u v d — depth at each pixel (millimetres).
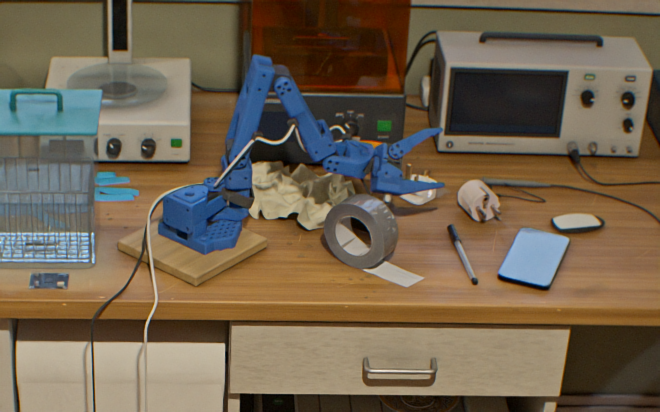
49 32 2608
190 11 2594
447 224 2313
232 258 2190
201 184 2214
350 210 2164
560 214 2349
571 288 2181
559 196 2394
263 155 2421
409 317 2149
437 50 2483
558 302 2151
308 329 2172
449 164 2466
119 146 2389
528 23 2618
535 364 2214
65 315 2134
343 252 2206
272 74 2100
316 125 2162
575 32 2629
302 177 2388
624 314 2154
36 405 2261
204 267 2166
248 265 2204
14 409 2259
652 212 2365
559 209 2361
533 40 2479
